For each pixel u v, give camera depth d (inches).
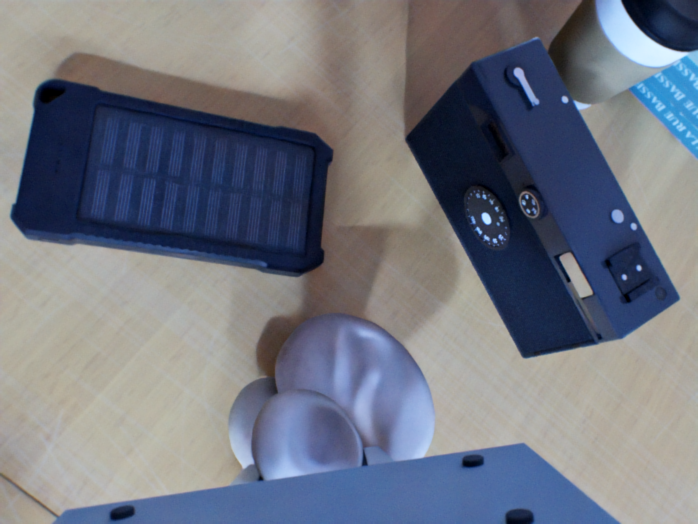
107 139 12.53
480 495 6.39
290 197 13.52
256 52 14.41
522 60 12.47
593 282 12.05
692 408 16.51
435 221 15.09
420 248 14.83
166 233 12.56
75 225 11.99
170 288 12.86
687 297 17.13
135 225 12.40
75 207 12.05
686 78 16.33
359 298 14.12
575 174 12.38
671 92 17.00
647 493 15.60
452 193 14.56
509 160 12.41
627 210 12.63
